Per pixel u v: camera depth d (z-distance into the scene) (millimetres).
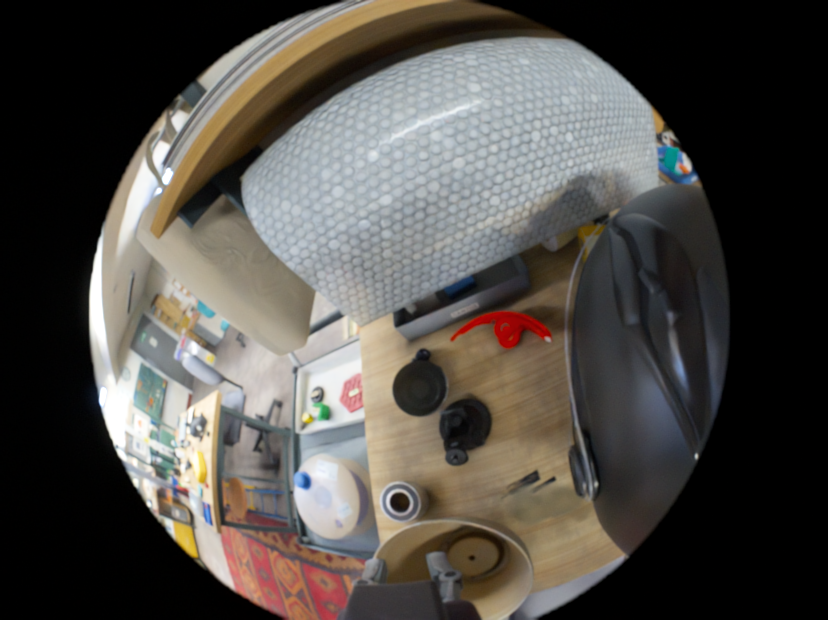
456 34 148
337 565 920
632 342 75
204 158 100
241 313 281
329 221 190
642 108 75
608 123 113
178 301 3495
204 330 3446
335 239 208
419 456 314
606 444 86
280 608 626
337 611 632
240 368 2697
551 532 171
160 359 3196
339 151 152
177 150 81
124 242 940
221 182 183
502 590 121
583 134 137
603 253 113
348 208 184
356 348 660
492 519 220
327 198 174
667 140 529
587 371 116
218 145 105
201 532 1548
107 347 965
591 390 109
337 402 603
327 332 2069
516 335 331
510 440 269
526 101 119
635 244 80
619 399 80
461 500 254
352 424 551
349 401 582
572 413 157
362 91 132
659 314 59
